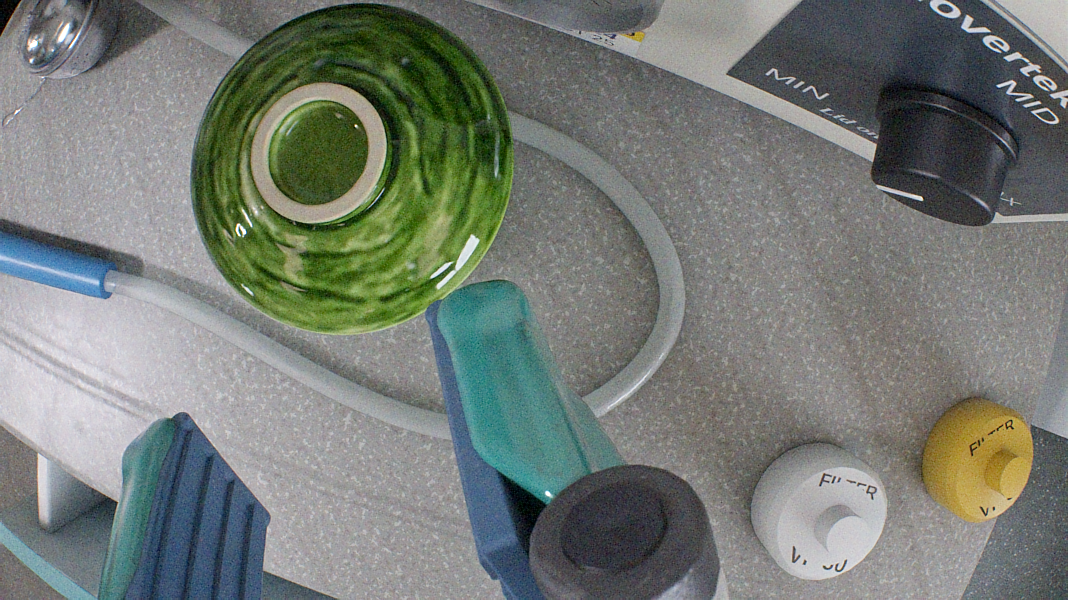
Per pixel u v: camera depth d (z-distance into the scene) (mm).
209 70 241
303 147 166
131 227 244
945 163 148
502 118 177
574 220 248
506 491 66
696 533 53
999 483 219
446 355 85
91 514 371
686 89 246
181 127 242
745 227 250
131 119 241
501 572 62
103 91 239
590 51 244
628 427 254
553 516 59
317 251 170
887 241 251
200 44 240
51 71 205
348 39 168
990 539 1207
